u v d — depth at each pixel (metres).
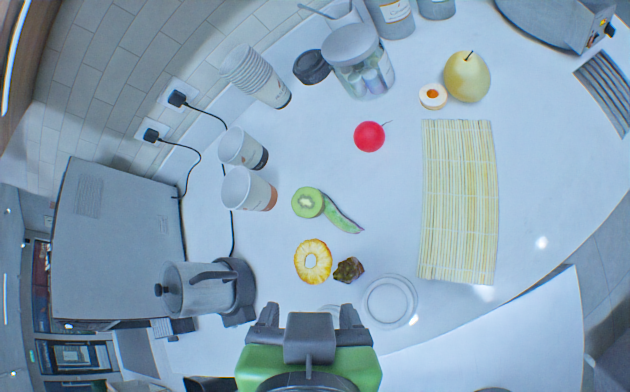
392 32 0.355
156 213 0.550
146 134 0.477
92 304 0.287
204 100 0.504
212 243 0.533
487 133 0.255
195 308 0.319
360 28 0.284
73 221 0.321
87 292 0.289
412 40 0.356
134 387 2.048
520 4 0.166
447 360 0.300
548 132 0.204
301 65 0.442
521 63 0.230
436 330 0.254
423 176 0.303
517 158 0.234
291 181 0.438
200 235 0.568
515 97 0.239
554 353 0.178
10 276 1.605
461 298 0.247
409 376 0.327
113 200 0.442
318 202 0.356
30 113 0.224
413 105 0.337
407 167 0.327
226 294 0.373
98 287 0.317
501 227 0.236
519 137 0.234
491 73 0.265
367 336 0.146
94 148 0.438
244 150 0.414
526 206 0.219
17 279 2.024
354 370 0.112
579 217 0.161
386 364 0.358
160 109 0.464
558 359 0.166
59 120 0.305
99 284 0.323
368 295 0.304
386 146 0.351
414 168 0.321
